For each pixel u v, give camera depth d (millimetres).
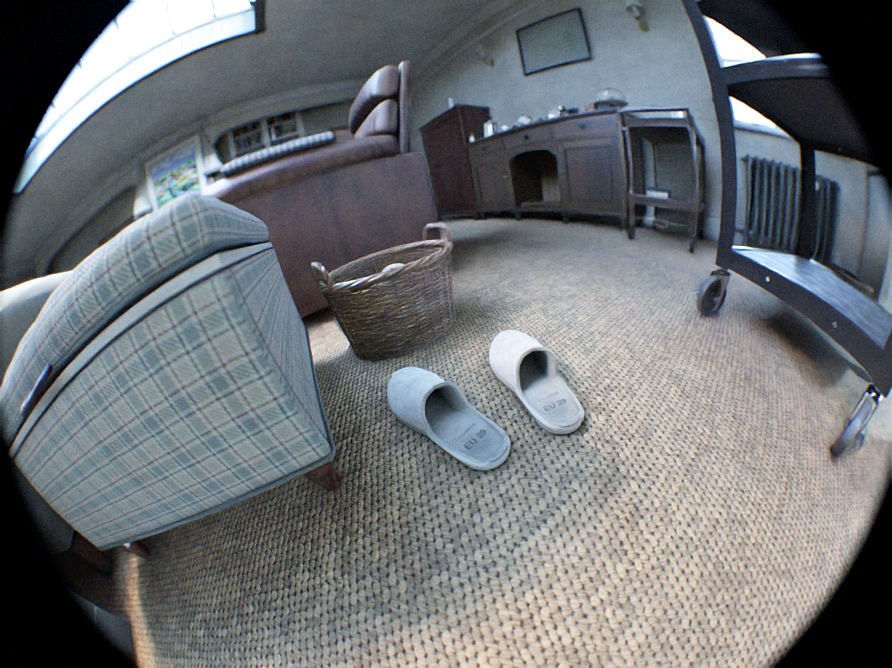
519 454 329
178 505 148
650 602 112
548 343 541
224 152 2328
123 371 99
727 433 232
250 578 173
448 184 2872
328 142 646
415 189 863
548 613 144
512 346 439
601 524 214
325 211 720
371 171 747
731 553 100
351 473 339
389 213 844
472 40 1726
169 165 1566
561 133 1421
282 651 93
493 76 1912
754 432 203
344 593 181
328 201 715
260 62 1223
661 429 292
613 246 1145
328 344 723
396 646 128
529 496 272
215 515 250
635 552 169
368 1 923
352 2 877
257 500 290
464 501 283
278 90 1979
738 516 130
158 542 157
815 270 213
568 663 87
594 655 85
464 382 484
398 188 825
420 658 115
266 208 609
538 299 734
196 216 118
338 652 112
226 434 178
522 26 1244
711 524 147
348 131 3319
